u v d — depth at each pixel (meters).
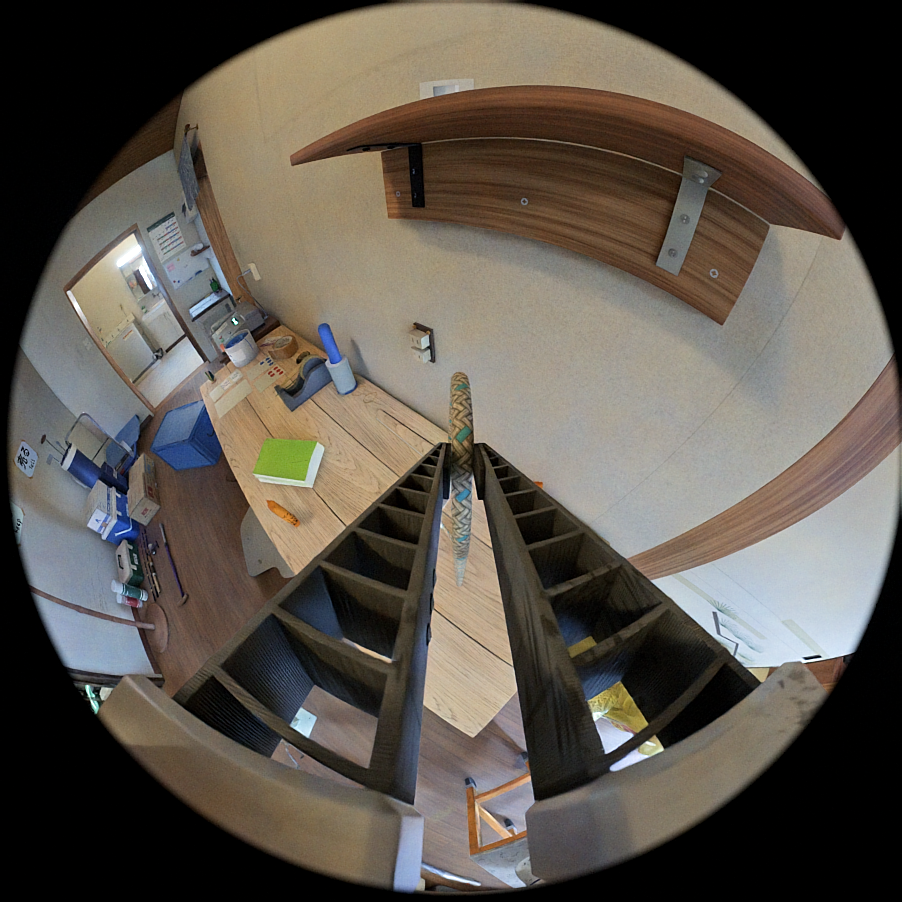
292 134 0.240
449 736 0.743
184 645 0.794
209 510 1.308
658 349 0.234
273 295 0.920
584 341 0.297
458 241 0.302
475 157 0.182
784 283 0.086
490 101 0.063
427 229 0.312
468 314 0.390
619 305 0.235
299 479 0.572
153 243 0.953
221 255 1.325
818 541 0.151
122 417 1.455
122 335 1.733
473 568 0.507
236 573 1.113
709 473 0.268
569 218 0.187
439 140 0.190
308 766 0.558
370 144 0.156
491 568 0.507
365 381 0.803
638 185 0.123
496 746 0.705
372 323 0.584
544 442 0.481
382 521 0.051
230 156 0.348
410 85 0.127
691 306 0.177
